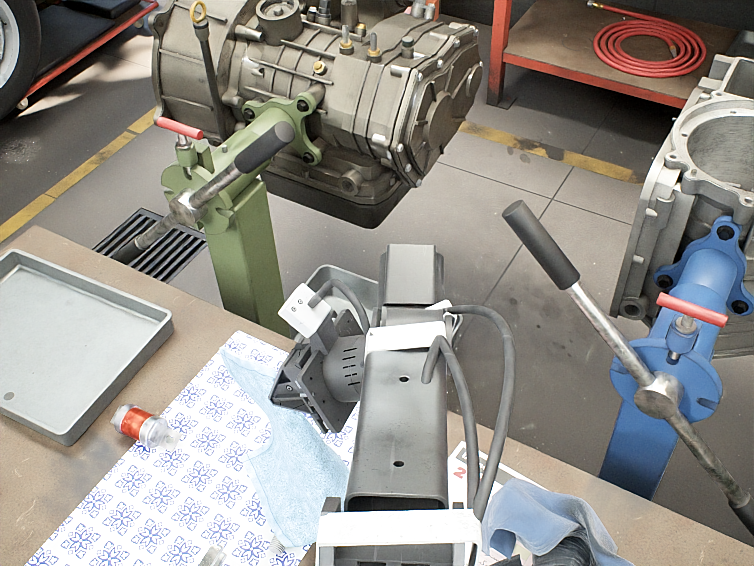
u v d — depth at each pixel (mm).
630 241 1094
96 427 1029
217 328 1139
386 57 1248
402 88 1205
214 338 1126
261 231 1294
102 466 989
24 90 2663
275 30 1283
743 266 1028
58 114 2938
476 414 1980
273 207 2542
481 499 424
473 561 438
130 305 1152
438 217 2486
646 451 1076
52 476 982
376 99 1231
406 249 710
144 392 1065
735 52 2671
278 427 858
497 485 953
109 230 2491
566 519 864
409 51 1242
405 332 596
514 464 974
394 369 569
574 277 857
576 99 2902
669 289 1115
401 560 428
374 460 484
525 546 864
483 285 2281
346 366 726
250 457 984
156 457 993
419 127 1244
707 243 1033
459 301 2241
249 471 970
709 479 1839
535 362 2086
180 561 899
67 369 1091
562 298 2237
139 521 934
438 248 2390
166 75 1343
